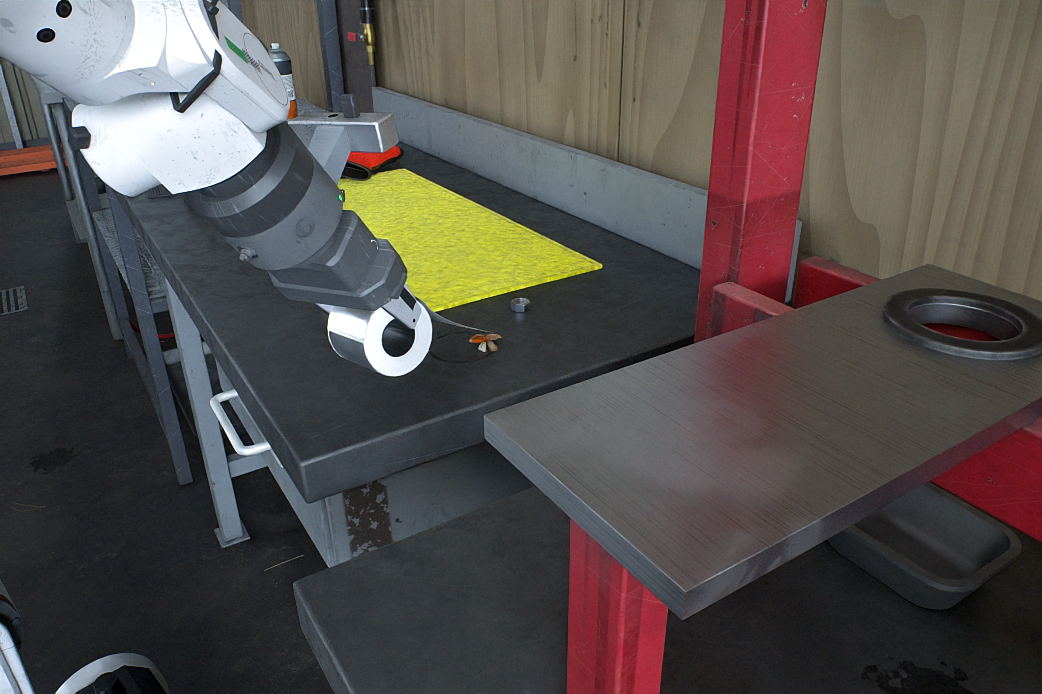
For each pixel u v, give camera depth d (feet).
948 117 2.450
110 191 5.783
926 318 1.623
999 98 2.306
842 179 2.835
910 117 2.557
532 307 3.076
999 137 2.334
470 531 1.906
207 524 6.485
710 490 1.070
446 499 2.771
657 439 1.182
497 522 1.935
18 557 6.138
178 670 5.157
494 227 3.907
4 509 6.677
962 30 2.346
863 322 1.534
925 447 1.152
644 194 3.580
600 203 3.875
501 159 4.568
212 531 6.406
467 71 4.906
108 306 9.383
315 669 5.161
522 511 1.971
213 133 1.587
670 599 0.933
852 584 1.727
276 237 1.806
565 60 4.039
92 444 7.559
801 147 1.821
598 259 3.532
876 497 1.078
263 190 1.714
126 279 6.599
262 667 5.178
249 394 2.573
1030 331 1.455
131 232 5.967
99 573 5.976
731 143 1.775
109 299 9.355
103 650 5.308
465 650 1.582
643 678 1.244
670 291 3.198
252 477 7.060
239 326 2.959
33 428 7.825
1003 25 2.244
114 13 1.269
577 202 4.037
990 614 1.638
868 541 1.661
